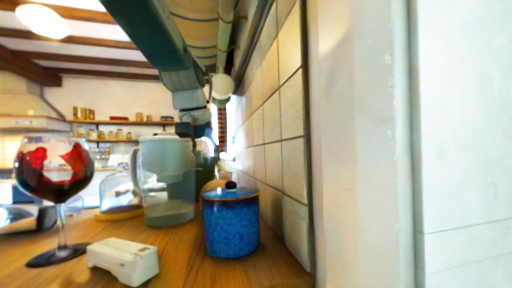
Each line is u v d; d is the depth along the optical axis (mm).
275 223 354
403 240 116
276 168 338
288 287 230
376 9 122
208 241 284
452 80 119
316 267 236
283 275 240
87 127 3134
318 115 219
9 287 232
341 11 145
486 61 127
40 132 2966
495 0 130
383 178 122
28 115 2523
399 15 115
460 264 120
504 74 132
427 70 113
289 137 278
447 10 117
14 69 2407
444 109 117
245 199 281
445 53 117
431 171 114
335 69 154
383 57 120
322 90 173
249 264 266
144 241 348
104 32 2016
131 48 2211
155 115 3399
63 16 1674
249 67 526
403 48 116
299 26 236
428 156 113
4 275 256
